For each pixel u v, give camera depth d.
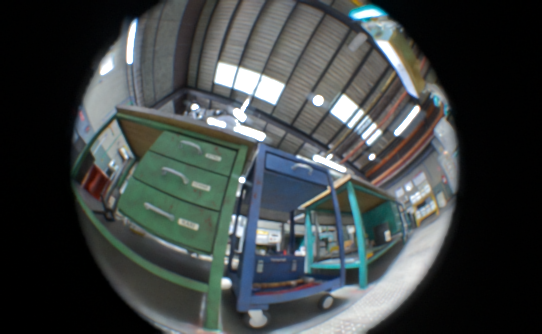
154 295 0.125
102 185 0.335
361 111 3.662
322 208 1.268
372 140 4.304
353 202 0.685
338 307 0.206
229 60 3.473
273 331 0.126
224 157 0.523
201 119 5.644
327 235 3.210
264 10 1.704
